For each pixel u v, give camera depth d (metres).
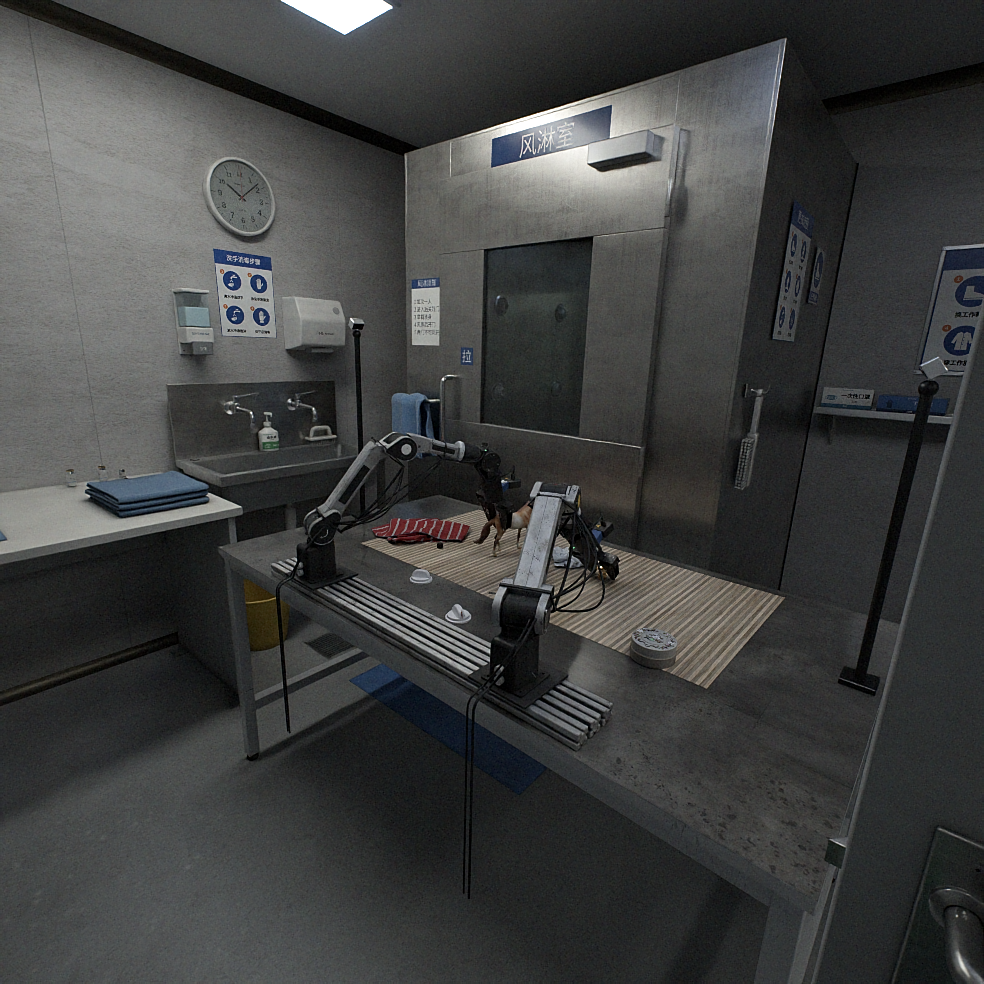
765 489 2.165
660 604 1.342
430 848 1.516
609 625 1.230
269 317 2.567
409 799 1.677
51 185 1.900
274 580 1.414
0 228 1.824
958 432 0.300
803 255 1.899
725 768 0.816
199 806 1.629
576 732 0.837
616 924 1.331
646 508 1.888
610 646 1.142
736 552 2.011
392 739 1.930
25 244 1.878
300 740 1.912
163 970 1.205
